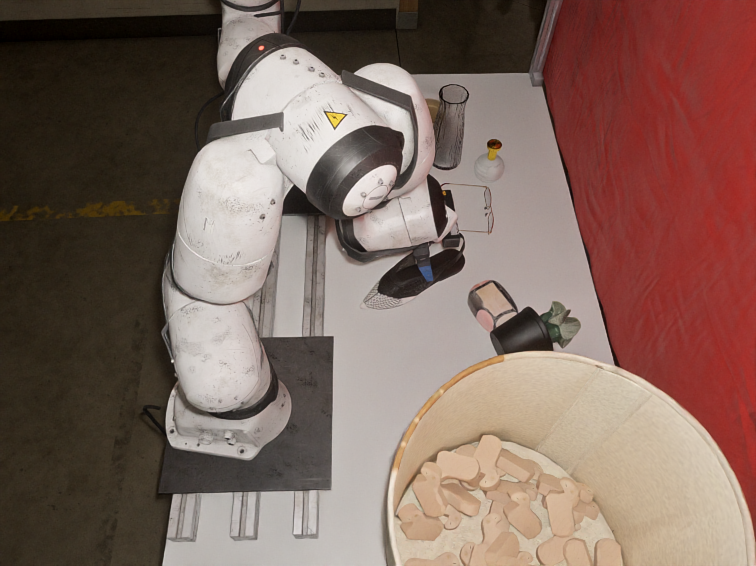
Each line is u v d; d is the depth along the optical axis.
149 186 2.396
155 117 2.610
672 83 0.967
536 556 0.994
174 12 2.816
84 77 2.748
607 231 1.236
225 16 1.106
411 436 0.745
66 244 2.239
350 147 0.557
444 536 1.016
